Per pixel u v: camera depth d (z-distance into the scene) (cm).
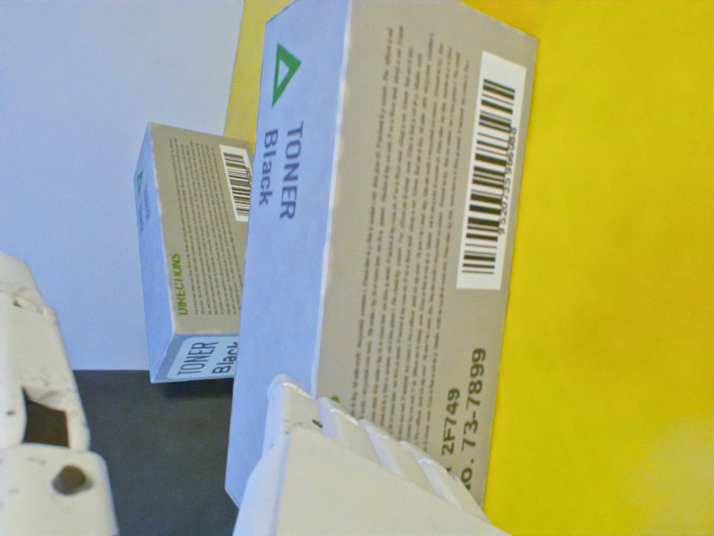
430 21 26.6
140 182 67.3
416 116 26.8
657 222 25.0
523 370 31.2
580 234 28.5
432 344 29.1
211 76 79.0
